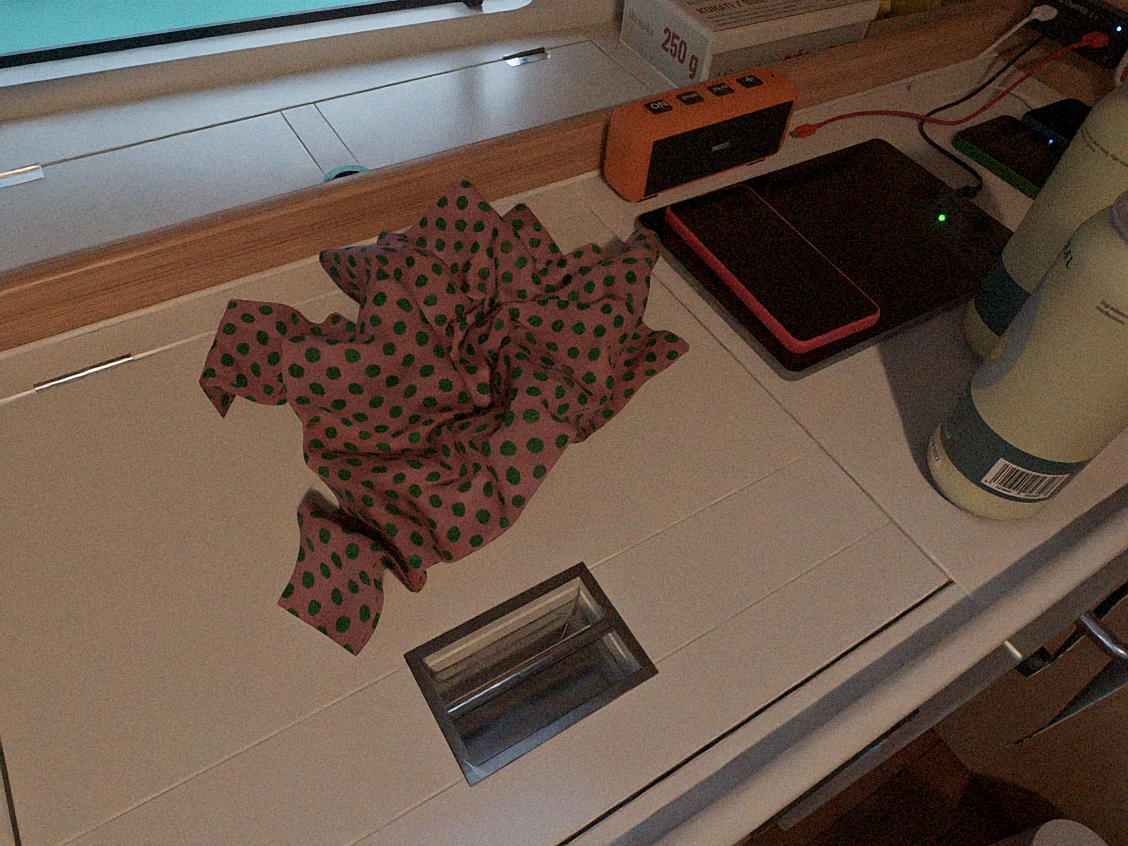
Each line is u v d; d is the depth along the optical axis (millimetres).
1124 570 436
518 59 662
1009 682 1072
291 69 629
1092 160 376
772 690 344
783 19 612
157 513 376
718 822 292
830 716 338
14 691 320
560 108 619
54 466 388
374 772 311
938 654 341
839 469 422
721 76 601
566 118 546
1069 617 416
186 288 462
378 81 625
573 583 377
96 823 292
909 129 648
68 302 429
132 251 431
